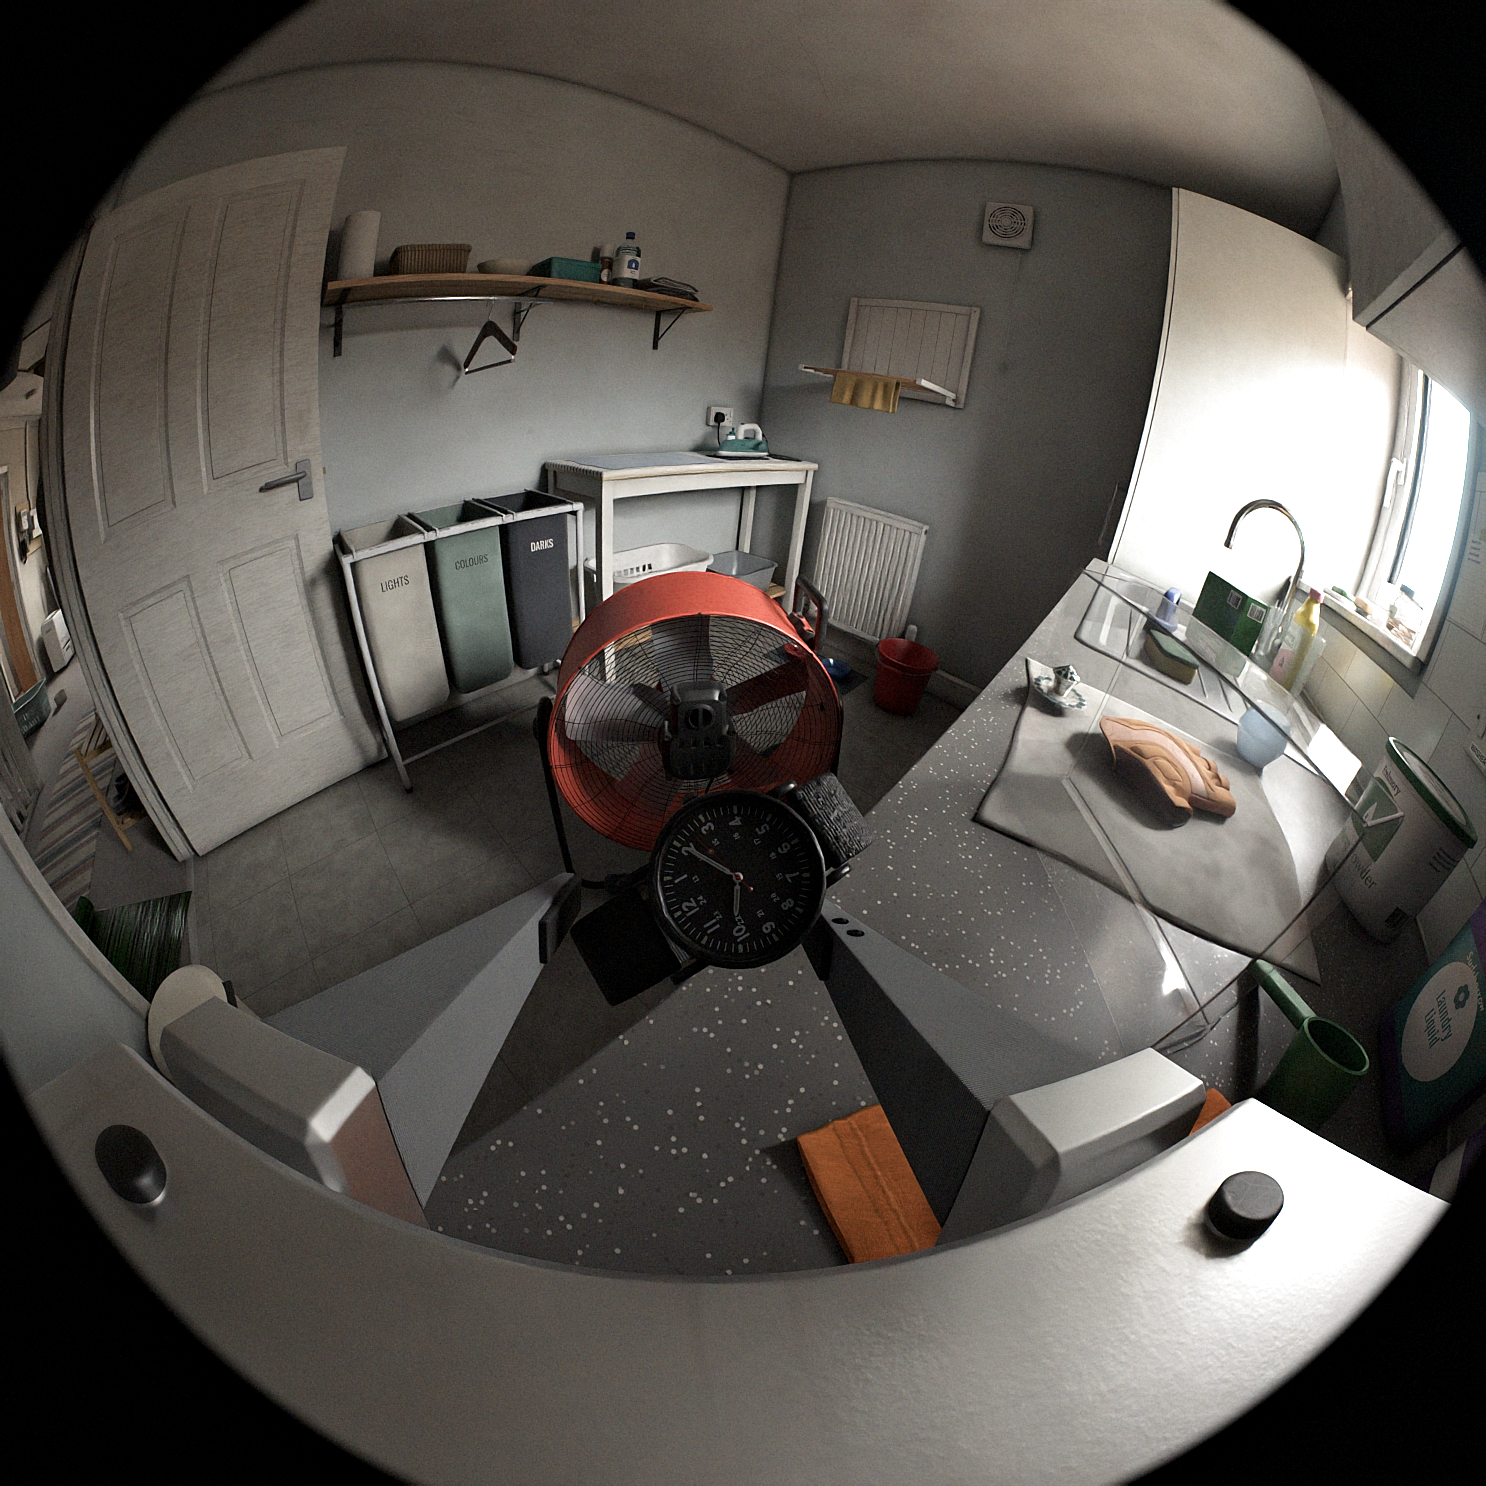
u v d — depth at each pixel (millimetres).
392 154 578
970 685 2193
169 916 701
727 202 1531
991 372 1605
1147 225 906
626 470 1501
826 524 2292
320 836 1152
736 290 1857
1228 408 816
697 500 2352
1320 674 623
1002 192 1175
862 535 2194
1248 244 512
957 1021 57
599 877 1272
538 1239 94
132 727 636
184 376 458
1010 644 2007
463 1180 104
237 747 985
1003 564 1902
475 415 1362
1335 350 483
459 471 1420
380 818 1273
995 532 1873
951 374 1704
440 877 1163
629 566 2121
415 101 471
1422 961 141
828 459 2239
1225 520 949
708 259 1661
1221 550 986
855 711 2117
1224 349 745
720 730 1033
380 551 1035
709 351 1949
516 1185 108
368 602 1087
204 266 318
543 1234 96
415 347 1075
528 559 1443
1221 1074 141
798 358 2106
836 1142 137
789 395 2224
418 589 1195
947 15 353
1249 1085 131
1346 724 482
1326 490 688
